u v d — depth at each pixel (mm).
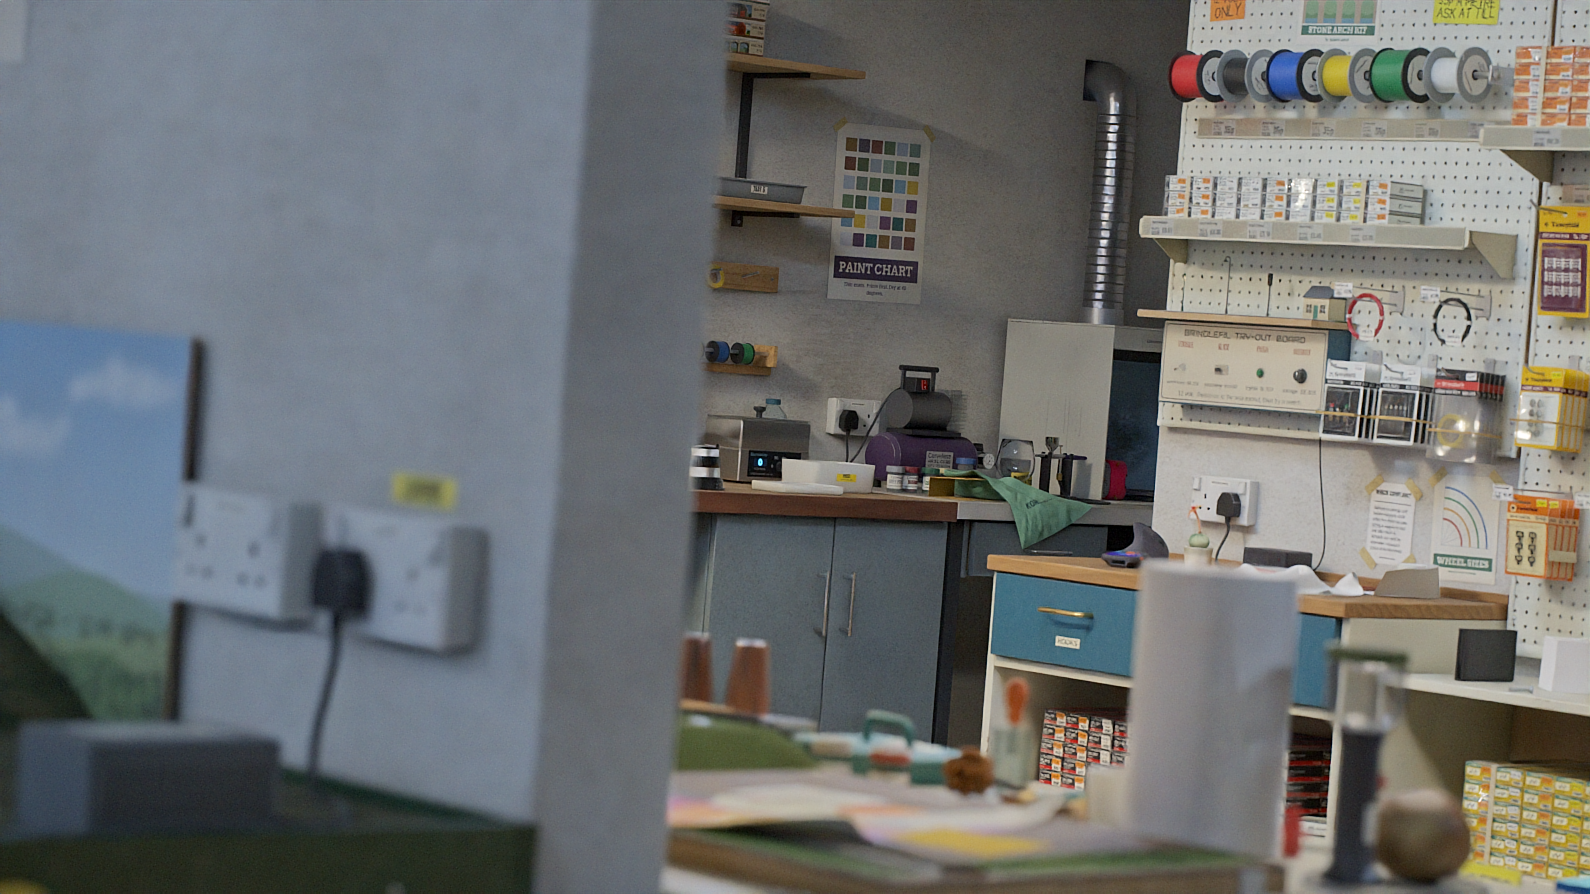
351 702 2718
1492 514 6807
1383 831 2966
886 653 8451
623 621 2592
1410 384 6820
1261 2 7243
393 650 2682
